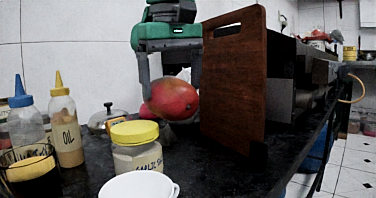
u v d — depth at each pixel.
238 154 0.441
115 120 0.521
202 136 0.568
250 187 0.313
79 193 0.302
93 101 0.749
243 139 0.430
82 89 0.713
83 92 0.717
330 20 2.306
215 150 0.470
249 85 0.396
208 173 0.368
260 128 0.383
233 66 0.430
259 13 0.346
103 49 0.755
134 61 0.863
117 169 0.325
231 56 0.431
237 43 0.409
